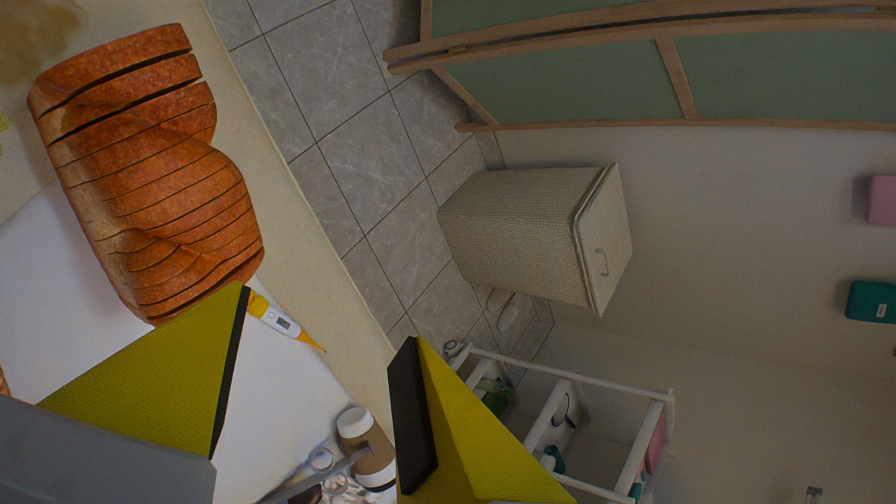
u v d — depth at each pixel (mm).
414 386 93
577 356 2215
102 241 301
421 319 1745
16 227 296
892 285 1240
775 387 1702
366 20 1406
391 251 1597
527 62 1270
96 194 273
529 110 1520
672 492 1544
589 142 1661
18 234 298
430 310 1780
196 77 293
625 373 2043
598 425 1884
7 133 283
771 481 1422
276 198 500
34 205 307
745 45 931
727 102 1147
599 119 1444
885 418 1387
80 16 315
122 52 242
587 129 1631
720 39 945
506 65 1313
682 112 1263
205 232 304
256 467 495
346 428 558
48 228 318
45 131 266
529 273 1655
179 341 65
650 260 1843
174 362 61
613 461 1731
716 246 1628
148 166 267
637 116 1359
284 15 1182
